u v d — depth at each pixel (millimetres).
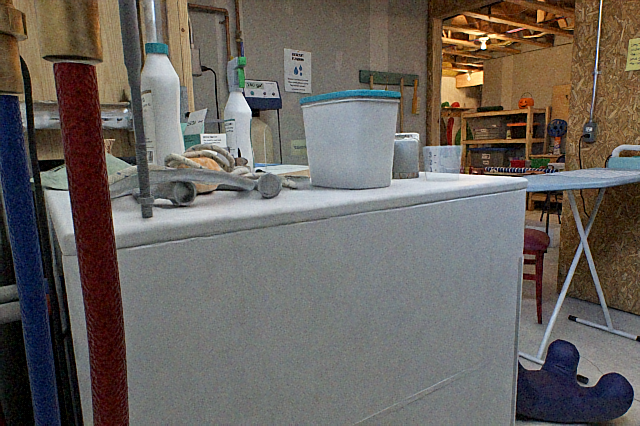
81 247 185
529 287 3044
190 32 1813
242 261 486
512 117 6781
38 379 303
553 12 4448
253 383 513
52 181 831
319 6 2953
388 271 617
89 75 177
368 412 630
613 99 2487
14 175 271
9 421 1015
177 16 1741
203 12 2524
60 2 164
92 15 173
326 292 559
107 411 202
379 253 603
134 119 442
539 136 6457
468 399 769
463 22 6058
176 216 465
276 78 2838
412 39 3469
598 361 2025
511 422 863
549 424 1593
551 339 2257
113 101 1649
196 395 474
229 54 2585
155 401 449
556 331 2348
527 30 5766
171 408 460
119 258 412
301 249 529
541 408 1588
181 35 1758
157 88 746
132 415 438
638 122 2398
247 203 551
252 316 502
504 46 6296
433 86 3598
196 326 464
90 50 172
